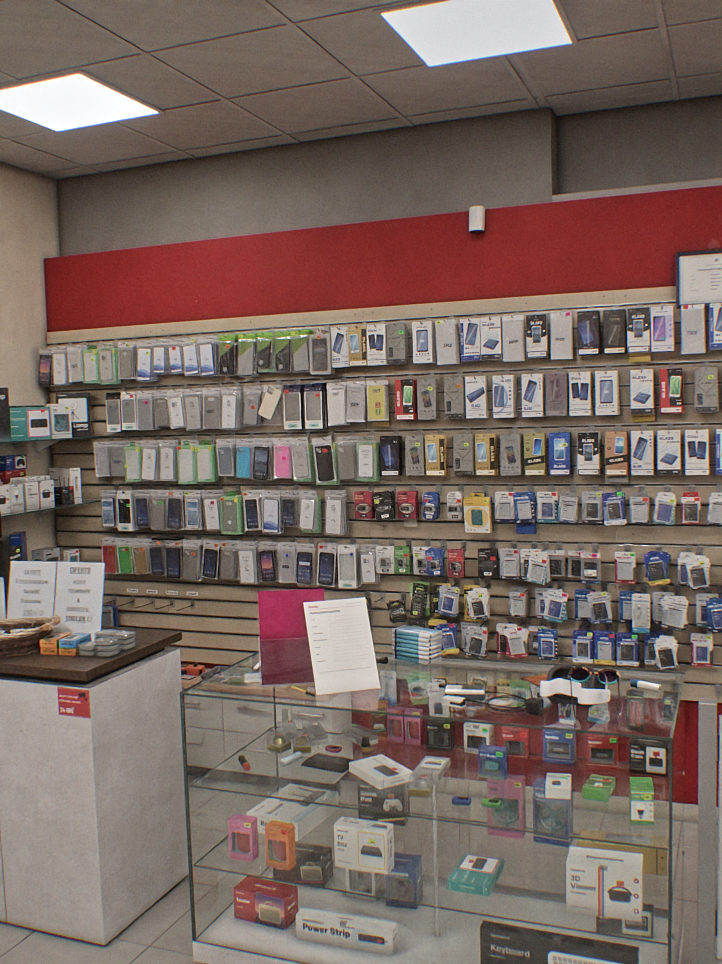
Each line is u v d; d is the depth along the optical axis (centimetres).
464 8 316.7
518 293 426.6
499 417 423.1
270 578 472.2
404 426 449.4
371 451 446.7
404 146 455.2
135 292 501.1
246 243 474.8
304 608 306.9
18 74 366.4
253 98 406.0
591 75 388.8
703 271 395.3
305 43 346.5
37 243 516.8
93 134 449.4
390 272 448.1
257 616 486.5
